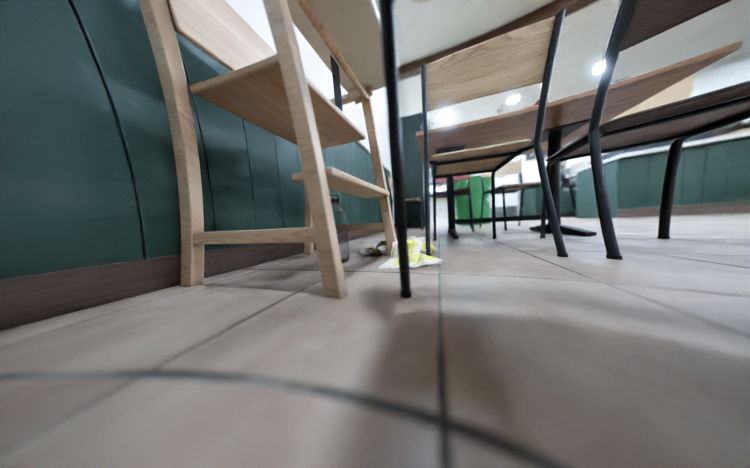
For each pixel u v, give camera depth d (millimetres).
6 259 387
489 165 921
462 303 295
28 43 426
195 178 488
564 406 146
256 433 140
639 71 3875
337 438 130
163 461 140
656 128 696
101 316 383
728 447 141
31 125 411
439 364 180
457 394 150
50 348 302
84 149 440
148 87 519
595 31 2907
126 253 465
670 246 700
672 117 607
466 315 260
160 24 460
